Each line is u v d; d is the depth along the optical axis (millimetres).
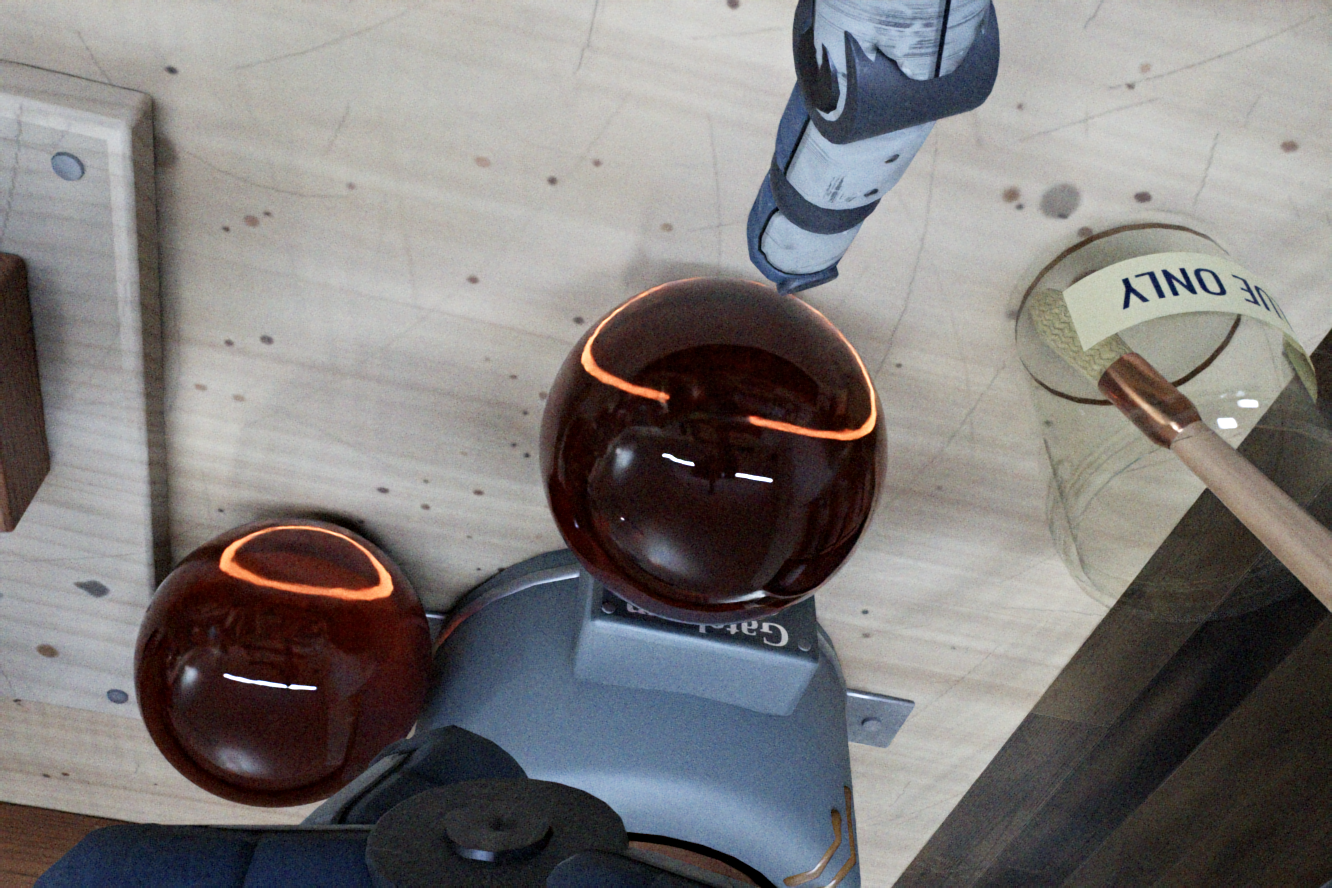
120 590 403
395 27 286
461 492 391
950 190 310
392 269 333
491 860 71
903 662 441
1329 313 331
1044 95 292
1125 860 2210
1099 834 2154
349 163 311
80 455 361
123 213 303
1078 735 1955
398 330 347
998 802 2097
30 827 525
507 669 372
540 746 344
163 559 407
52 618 414
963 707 458
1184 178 305
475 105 299
